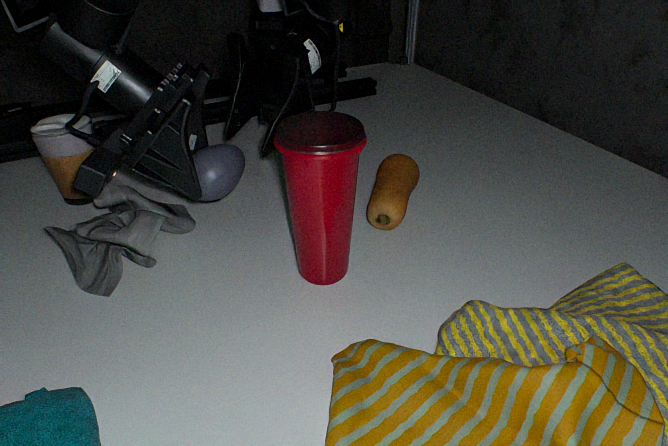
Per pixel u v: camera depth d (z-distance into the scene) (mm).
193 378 425
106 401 405
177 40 2621
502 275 538
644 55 1632
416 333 468
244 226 620
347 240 497
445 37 2520
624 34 1675
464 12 2349
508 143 824
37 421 350
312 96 601
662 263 555
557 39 1921
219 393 412
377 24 2830
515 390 362
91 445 349
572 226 617
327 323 479
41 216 640
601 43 1760
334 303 502
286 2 638
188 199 675
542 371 354
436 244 587
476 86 2405
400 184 615
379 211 586
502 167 751
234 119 599
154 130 478
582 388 345
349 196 462
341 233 481
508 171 741
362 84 996
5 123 804
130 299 508
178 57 2667
